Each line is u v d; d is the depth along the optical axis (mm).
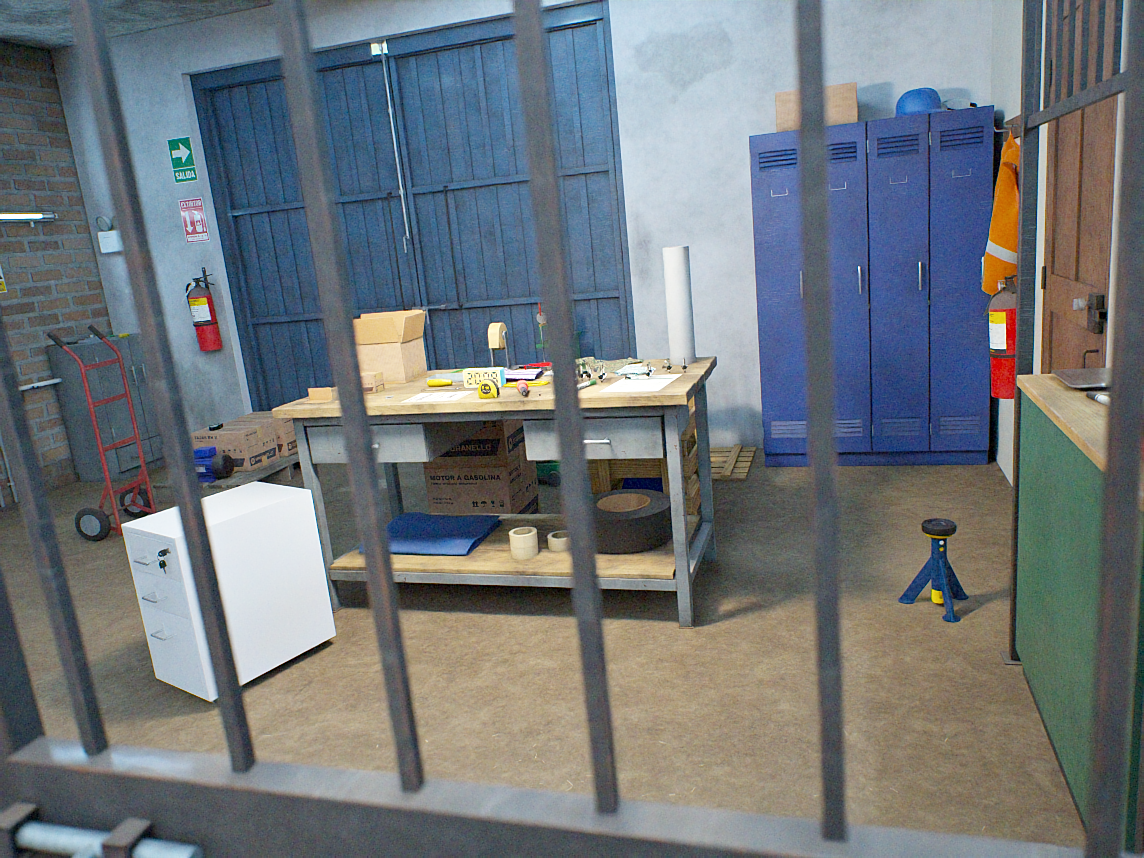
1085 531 1756
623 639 2998
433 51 5378
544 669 2845
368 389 3379
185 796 557
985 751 2206
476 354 5829
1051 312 3315
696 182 4999
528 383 3239
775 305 4594
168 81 5827
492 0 5076
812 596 3186
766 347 4662
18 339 5742
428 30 5293
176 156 5952
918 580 3031
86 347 5829
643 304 5267
